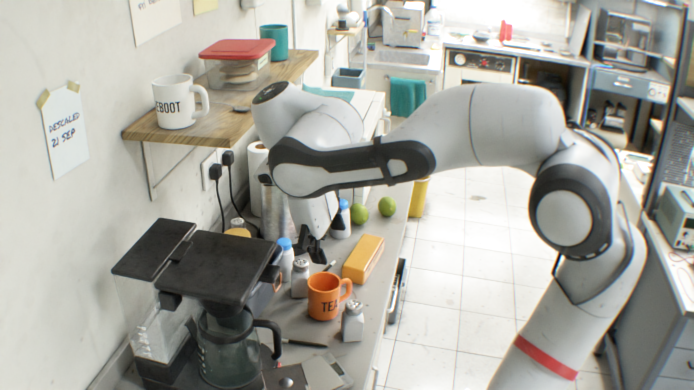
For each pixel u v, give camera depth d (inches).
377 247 56.25
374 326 48.92
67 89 34.40
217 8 53.63
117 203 42.81
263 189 56.55
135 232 46.16
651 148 145.17
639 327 68.49
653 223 66.24
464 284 106.56
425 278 109.57
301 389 36.42
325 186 29.65
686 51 52.97
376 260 56.50
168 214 51.37
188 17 48.43
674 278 55.22
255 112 33.33
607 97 149.94
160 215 49.91
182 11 47.15
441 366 88.65
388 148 25.97
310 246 38.64
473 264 111.89
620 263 20.98
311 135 30.03
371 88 127.08
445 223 126.54
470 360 88.85
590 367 82.40
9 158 30.67
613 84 126.20
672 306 57.59
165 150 48.82
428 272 111.16
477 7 154.57
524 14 148.77
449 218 128.29
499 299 101.36
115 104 40.18
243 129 40.24
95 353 42.84
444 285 107.00
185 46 48.93
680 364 56.97
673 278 55.39
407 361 90.71
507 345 90.51
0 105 29.11
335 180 28.99
